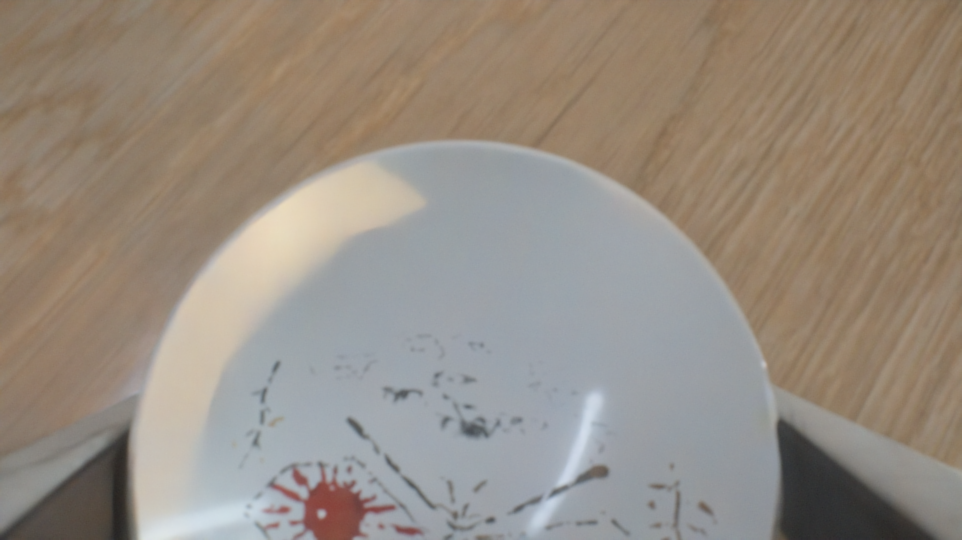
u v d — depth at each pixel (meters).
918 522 0.059
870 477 0.066
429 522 0.091
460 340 0.097
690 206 0.122
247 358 0.084
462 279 0.095
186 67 0.117
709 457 0.087
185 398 0.079
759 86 0.130
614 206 0.089
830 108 0.131
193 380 0.079
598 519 0.091
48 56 0.115
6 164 0.109
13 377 0.102
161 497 0.074
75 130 0.112
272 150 0.115
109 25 0.117
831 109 0.131
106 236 0.109
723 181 0.124
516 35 0.126
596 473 0.093
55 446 0.071
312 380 0.090
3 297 0.104
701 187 0.123
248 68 0.119
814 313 0.120
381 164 0.085
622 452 0.093
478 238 0.094
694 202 0.122
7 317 0.104
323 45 0.121
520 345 0.097
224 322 0.082
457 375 0.096
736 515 0.083
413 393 0.095
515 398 0.097
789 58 0.133
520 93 0.124
